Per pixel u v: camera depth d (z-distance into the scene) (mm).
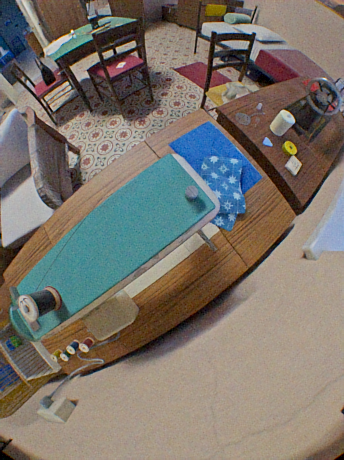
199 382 173
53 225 401
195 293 380
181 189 168
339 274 159
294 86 515
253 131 457
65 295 150
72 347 312
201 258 392
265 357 149
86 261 157
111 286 154
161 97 1352
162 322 368
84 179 1226
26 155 699
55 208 733
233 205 383
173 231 162
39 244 393
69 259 156
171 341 356
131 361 349
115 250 159
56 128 1316
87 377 338
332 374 55
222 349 224
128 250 159
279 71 937
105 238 160
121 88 1382
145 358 333
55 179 788
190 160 427
